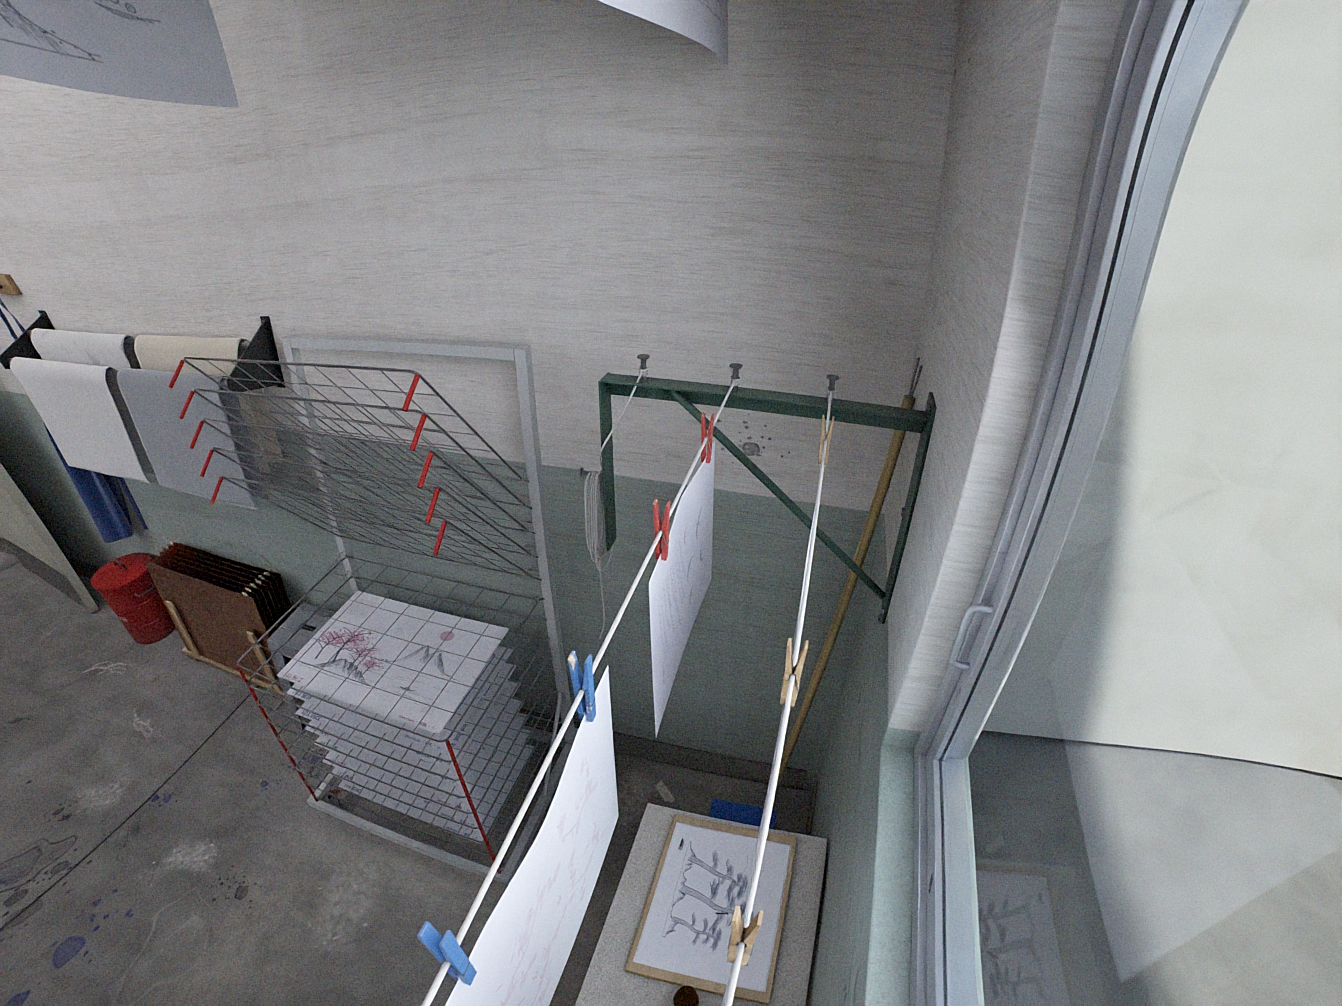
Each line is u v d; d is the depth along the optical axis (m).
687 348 1.395
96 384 1.716
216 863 1.681
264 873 1.676
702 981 1.020
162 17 0.969
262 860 1.712
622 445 1.564
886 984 0.641
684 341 1.389
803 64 1.038
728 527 1.609
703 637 1.824
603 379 1.102
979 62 0.758
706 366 1.406
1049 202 0.535
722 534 1.625
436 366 1.581
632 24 1.065
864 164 1.108
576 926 0.559
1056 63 0.472
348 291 1.529
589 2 1.057
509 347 1.388
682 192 1.222
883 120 1.056
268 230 1.489
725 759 2.088
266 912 1.572
